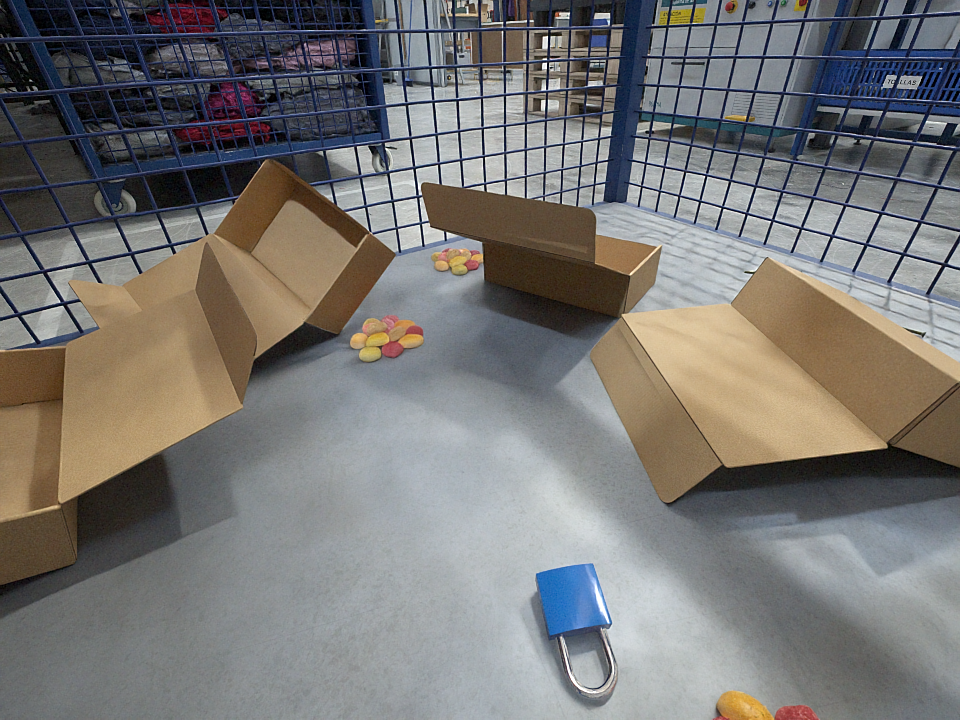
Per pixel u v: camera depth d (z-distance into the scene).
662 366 0.442
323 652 0.285
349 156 2.634
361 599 0.312
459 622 0.298
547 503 0.374
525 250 0.579
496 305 0.658
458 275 0.746
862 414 0.366
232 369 0.378
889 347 0.361
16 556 0.310
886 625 0.288
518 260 0.668
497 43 7.563
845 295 0.507
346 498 0.383
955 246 0.618
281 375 0.531
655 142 2.738
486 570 0.327
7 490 0.374
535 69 3.751
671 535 0.346
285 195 0.680
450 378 0.517
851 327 0.393
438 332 0.600
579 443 0.428
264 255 0.679
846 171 0.692
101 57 1.481
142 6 1.465
